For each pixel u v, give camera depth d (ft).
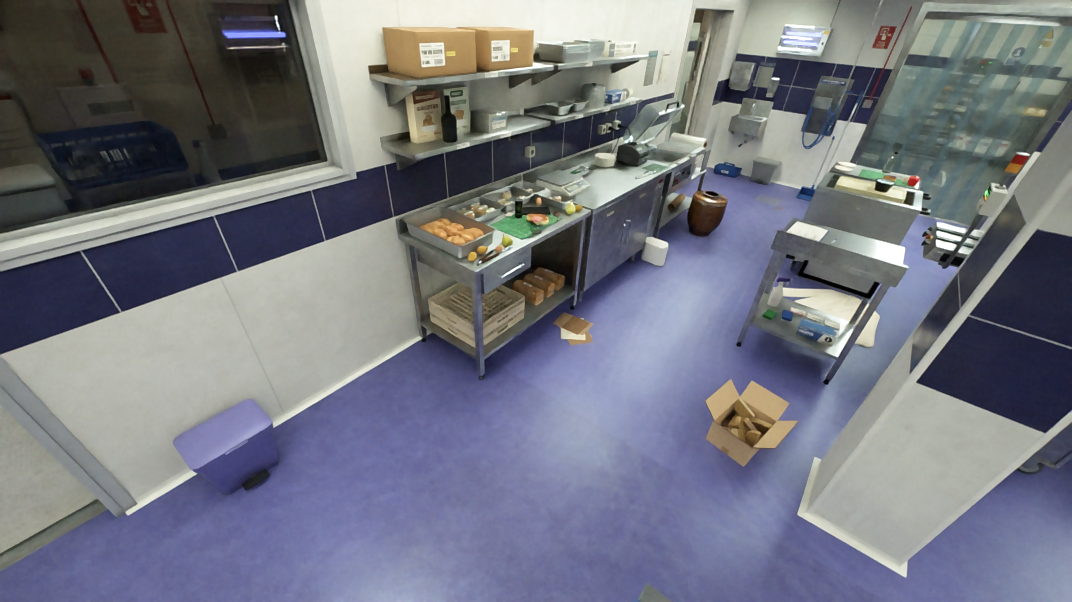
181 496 7.156
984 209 8.576
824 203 12.781
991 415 5.124
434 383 9.510
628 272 13.883
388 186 8.380
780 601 6.302
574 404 9.206
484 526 6.990
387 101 7.661
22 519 6.335
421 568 6.433
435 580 6.311
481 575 6.395
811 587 6.476
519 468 7.885
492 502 7.329
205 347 6.888
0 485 5.989
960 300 5.074
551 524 7.069
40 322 5.268
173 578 6.170
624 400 9.368
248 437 6.907
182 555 6.423
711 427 8.400
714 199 15.459
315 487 7.397
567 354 10.505
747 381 10.035
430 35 6.833
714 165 23.558
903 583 6.585
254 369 7.687
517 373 9.888
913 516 6.259
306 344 8.323
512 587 6.284
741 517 7.322
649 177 12.612
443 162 9.216
